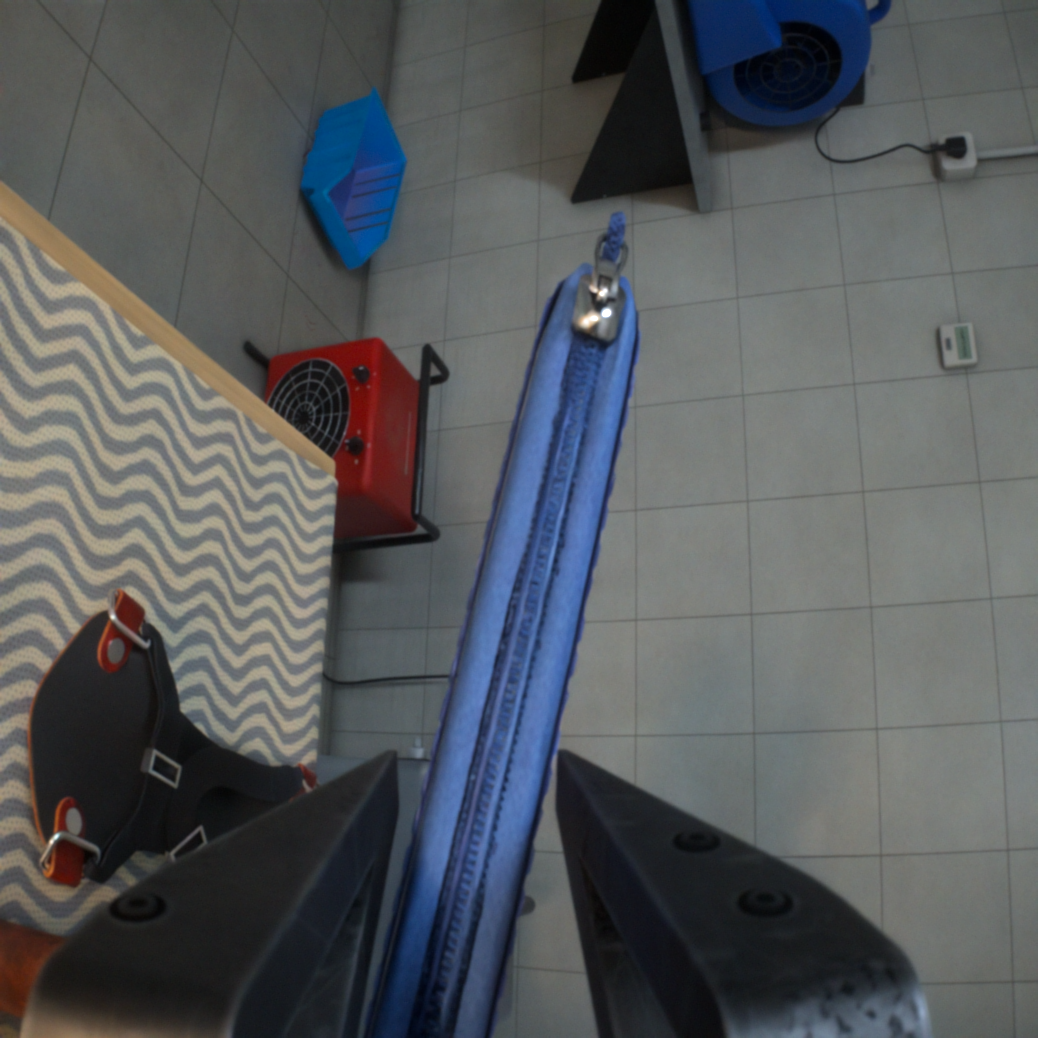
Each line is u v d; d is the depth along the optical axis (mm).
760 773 1630
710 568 1768
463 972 116
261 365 1781
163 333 398
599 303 140
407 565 2011
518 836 123
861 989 67
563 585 133
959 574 1590
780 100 1886
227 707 430
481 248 2171
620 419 150
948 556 1606
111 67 1350
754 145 1983
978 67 1835
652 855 96
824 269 1845
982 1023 1373
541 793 129
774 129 1976
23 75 1162
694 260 1959
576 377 141
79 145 1280
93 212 1313
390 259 2264
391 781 134
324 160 1946
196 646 410
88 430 347
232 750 431
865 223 1839
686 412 1872
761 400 1821
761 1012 66
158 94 1471
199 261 1587
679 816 108
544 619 131
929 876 1473
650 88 1749
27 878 297
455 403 2078
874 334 1770
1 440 301
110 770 340
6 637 298
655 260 1994
